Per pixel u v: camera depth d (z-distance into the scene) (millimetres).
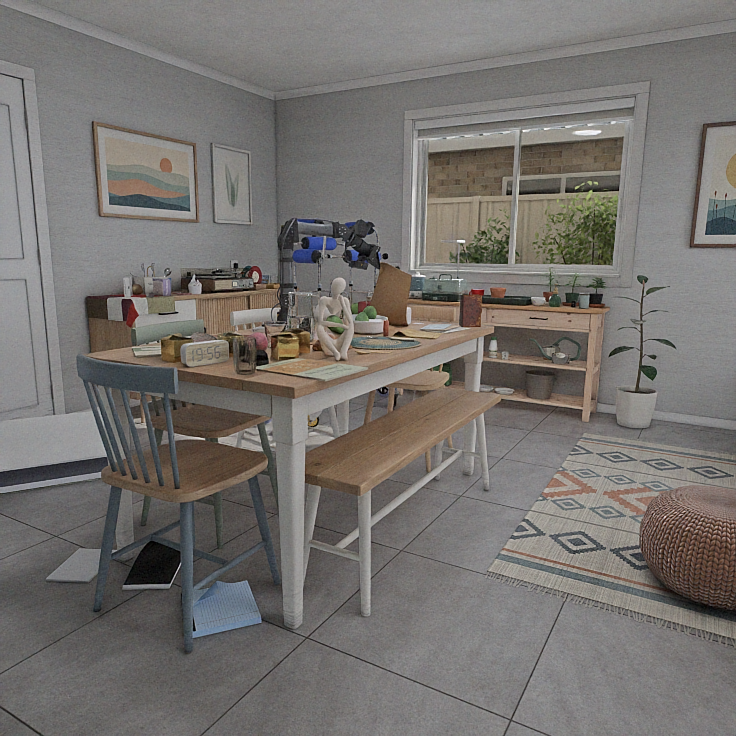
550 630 1760
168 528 2023
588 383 3917
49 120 3513
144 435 3578
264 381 1600
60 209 3629
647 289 3952
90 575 2017
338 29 3675
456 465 3125
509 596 1933
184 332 2524
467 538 2324
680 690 1522
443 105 4446
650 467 3112
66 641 1688
